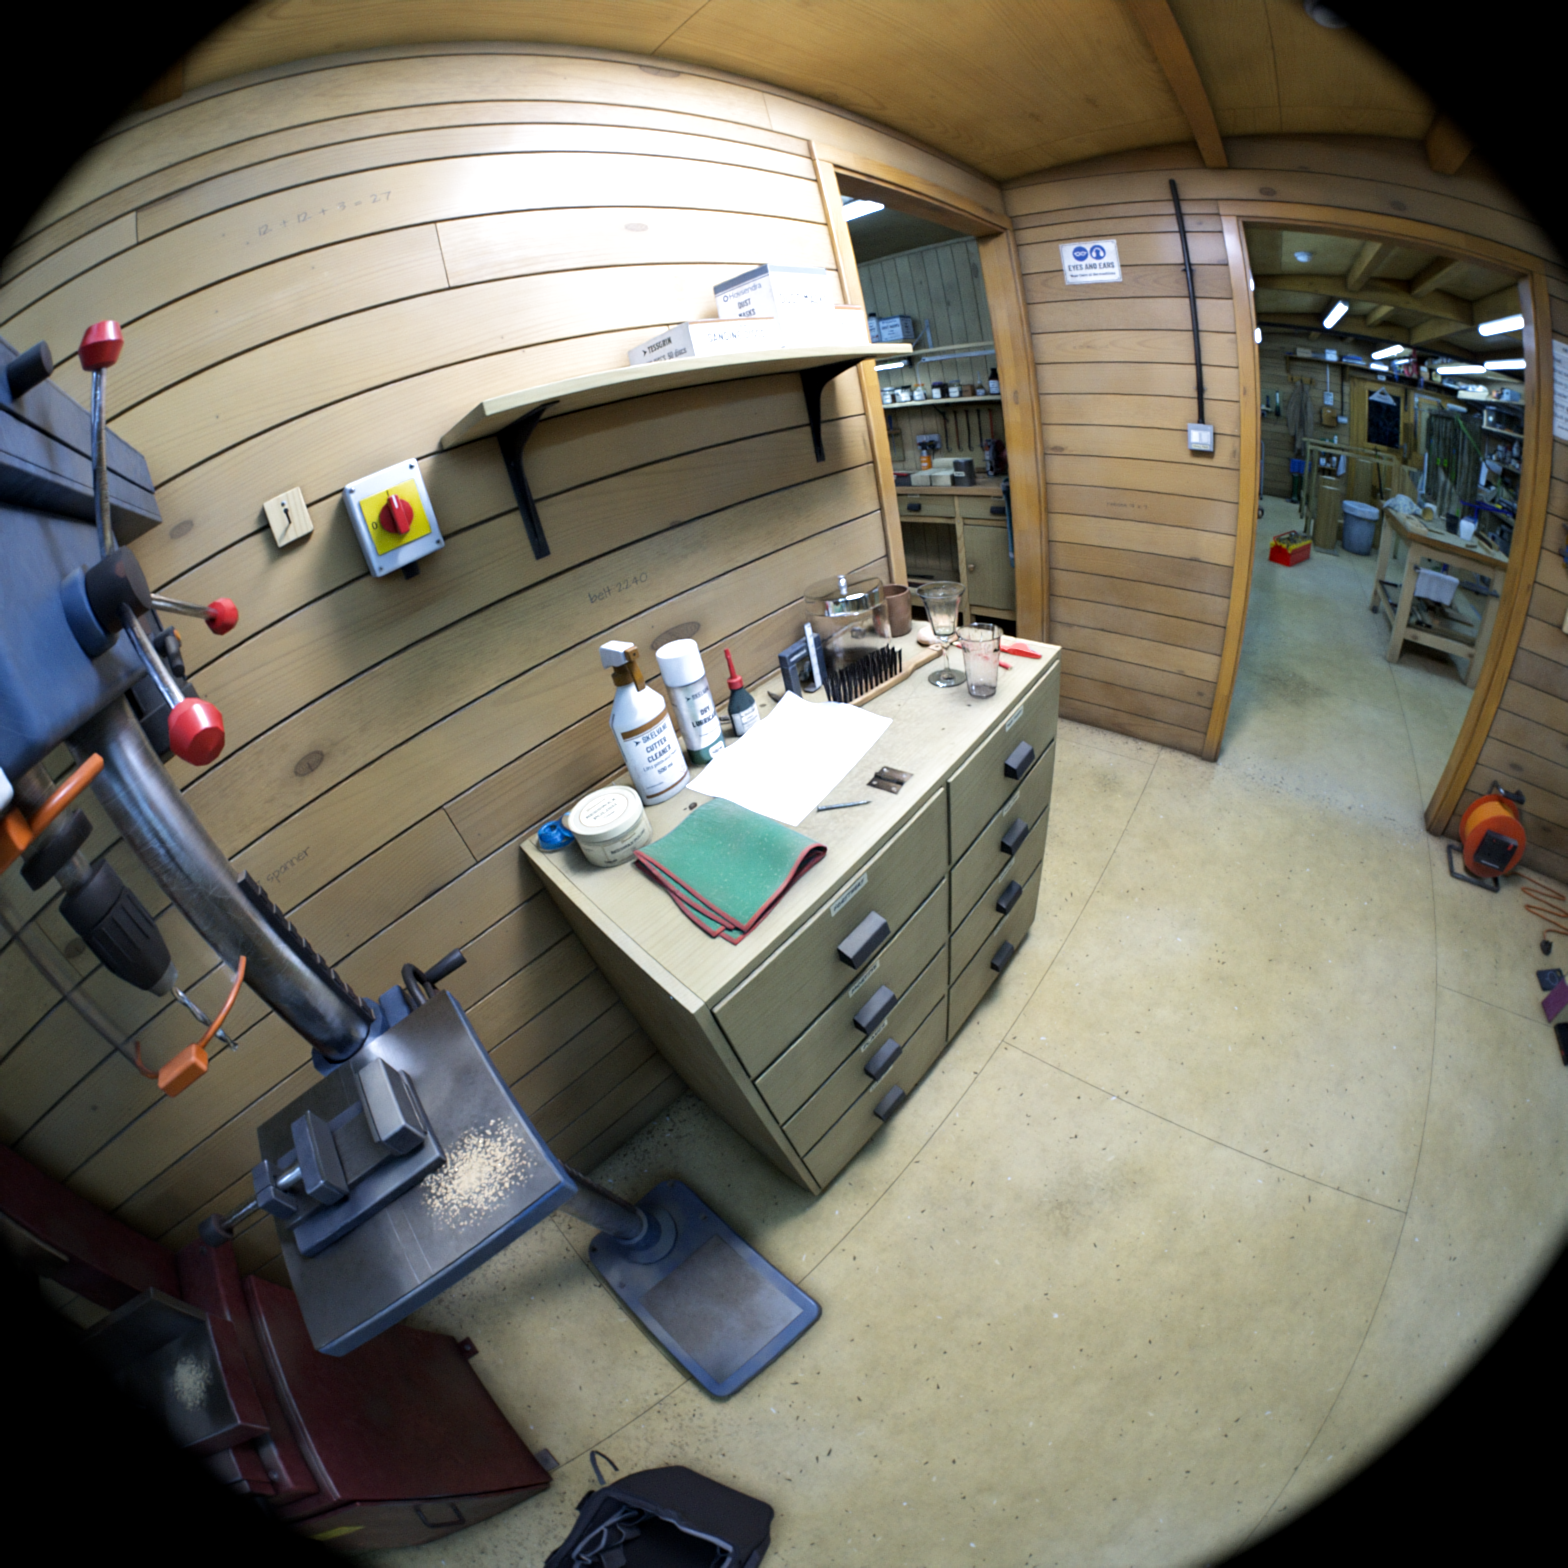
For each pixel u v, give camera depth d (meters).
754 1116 0.746
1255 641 2.601
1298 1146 0.775
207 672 0.463
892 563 1.322
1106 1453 0.395
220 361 0.352
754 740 0.969
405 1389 0.463
